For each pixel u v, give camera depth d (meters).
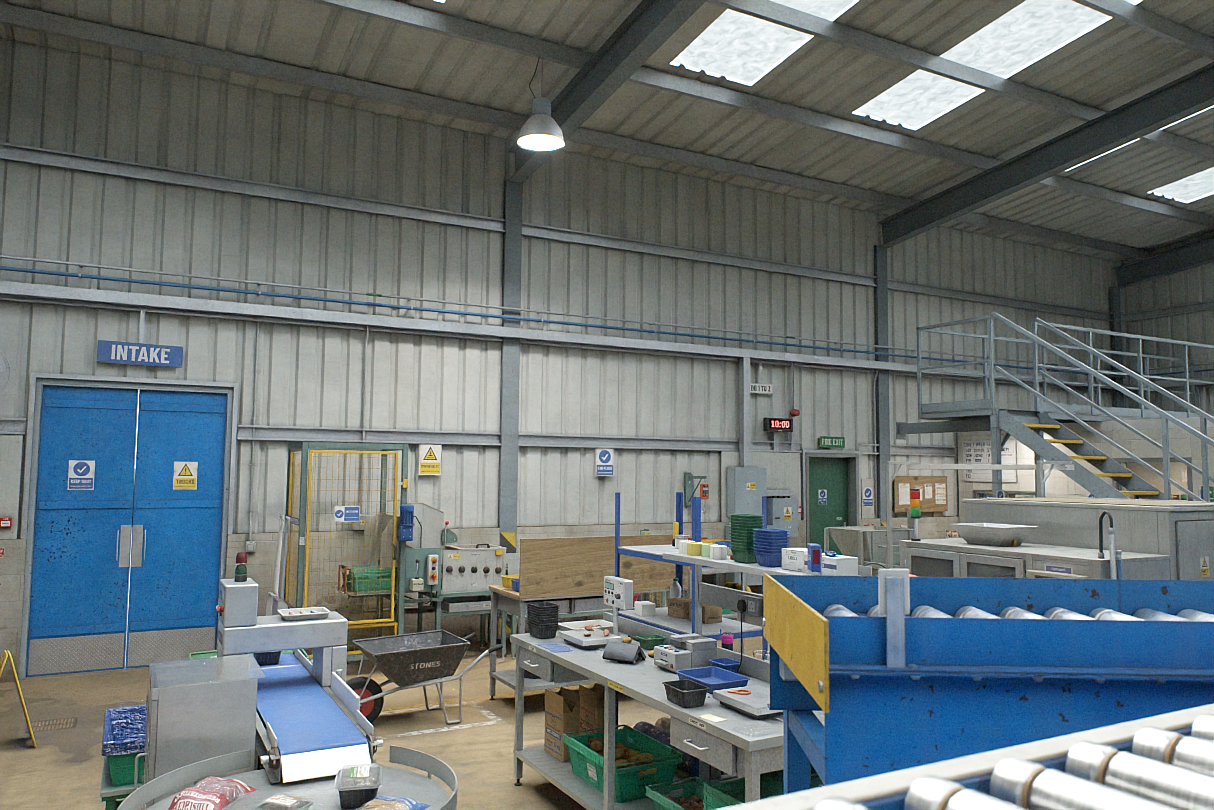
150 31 7.782
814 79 9.080
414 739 5.994
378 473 9.111
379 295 9.097
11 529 7.533
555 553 6.720
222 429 8.447
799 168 11.170
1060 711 1.166
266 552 8.492
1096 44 8.679
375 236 9.273
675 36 8.219
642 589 7.064
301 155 8.966
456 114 9.138
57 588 7.731
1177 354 14.561
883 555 9.556
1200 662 1.165
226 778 3.062
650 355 10.780
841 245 12.411
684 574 7.263
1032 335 9.829
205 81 8.549
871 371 12.451
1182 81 9.103
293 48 8.131
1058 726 1.164
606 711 4.225
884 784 0.722
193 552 8.262
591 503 10.267
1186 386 12.220
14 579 7.520
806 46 8.480
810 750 1.456
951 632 1.176
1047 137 10.628
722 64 8.778
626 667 4.395
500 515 9.651
